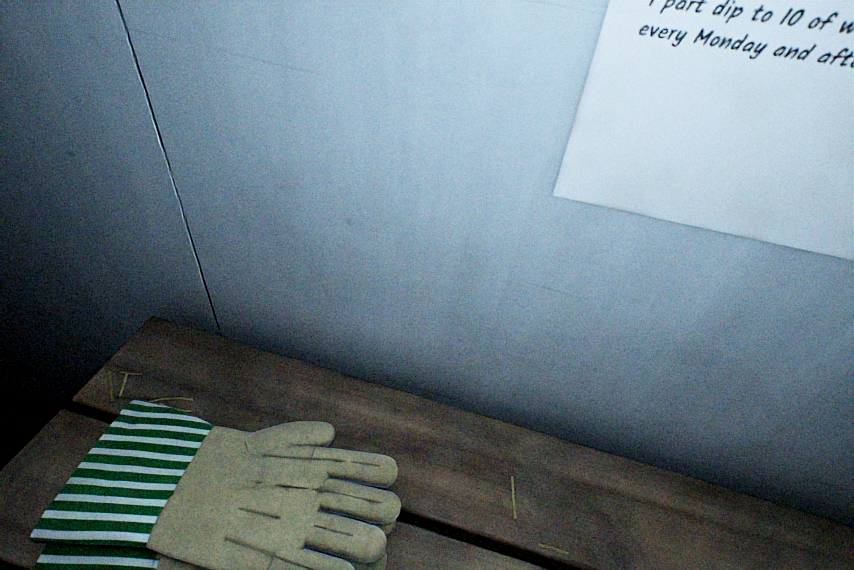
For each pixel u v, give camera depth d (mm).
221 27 297
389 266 399
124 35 319
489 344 431
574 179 301
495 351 435
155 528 345
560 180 304
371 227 376
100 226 467
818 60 226
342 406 467
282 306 476
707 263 317
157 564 345
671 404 420
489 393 480
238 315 507
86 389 451
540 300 380
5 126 408
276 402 463
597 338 390
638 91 256
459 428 464
